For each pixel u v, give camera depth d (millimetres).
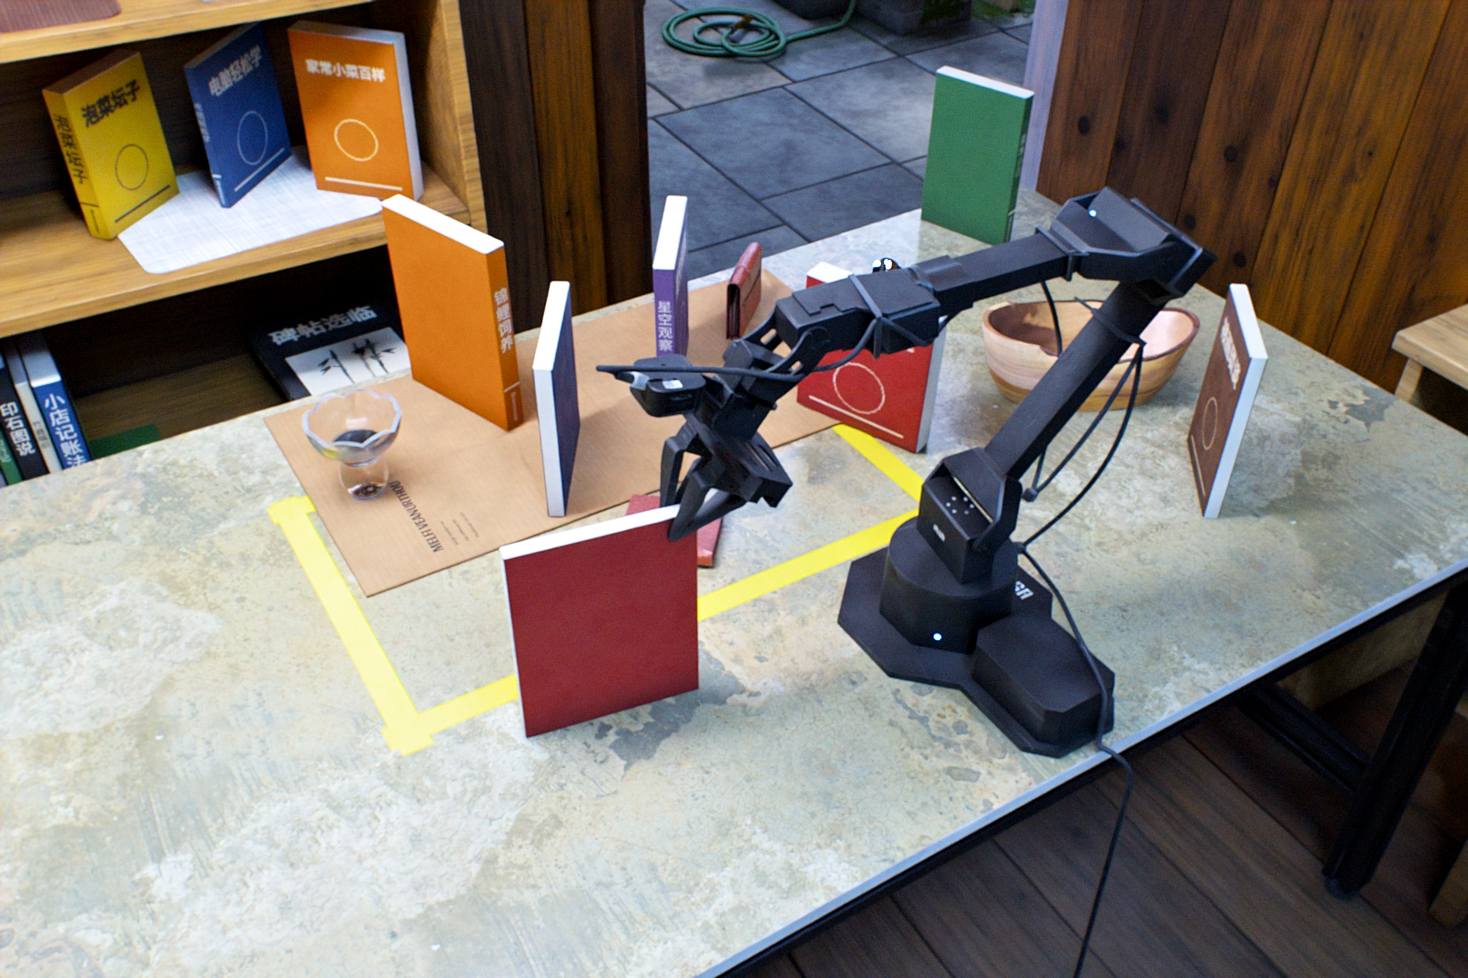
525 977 1064
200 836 1165
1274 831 2055
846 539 1460
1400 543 1462
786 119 3993
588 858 1147
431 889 1124
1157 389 1631
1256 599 1394
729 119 3992
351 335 2068
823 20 4585
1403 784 1796
